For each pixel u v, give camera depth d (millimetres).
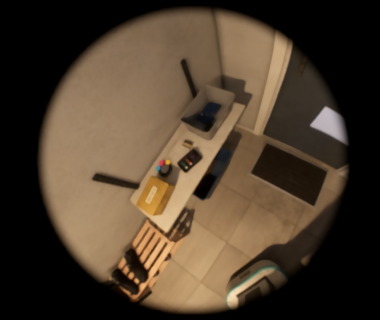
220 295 1054
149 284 1120
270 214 1183
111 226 749
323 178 1143
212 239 1239
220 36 721
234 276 1028
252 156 1394
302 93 766
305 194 1150
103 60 358
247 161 1391
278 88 824
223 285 1080
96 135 459
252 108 1144
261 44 636
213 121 805
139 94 527
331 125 821
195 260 1211
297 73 631
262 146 1395
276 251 1071
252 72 834
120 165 616
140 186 791
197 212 1353
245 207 1259
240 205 1275
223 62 889
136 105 540
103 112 442
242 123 1431
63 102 324
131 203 818
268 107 1003
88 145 449
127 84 465
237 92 1078
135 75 472
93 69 349
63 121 348
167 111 709
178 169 765
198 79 792
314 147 1107
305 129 1005
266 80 827
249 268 992
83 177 483
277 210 1178
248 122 1355
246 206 1259
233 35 675
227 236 1216
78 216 528
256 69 798
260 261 987
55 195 408
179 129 852
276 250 1074
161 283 1203
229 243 1192
